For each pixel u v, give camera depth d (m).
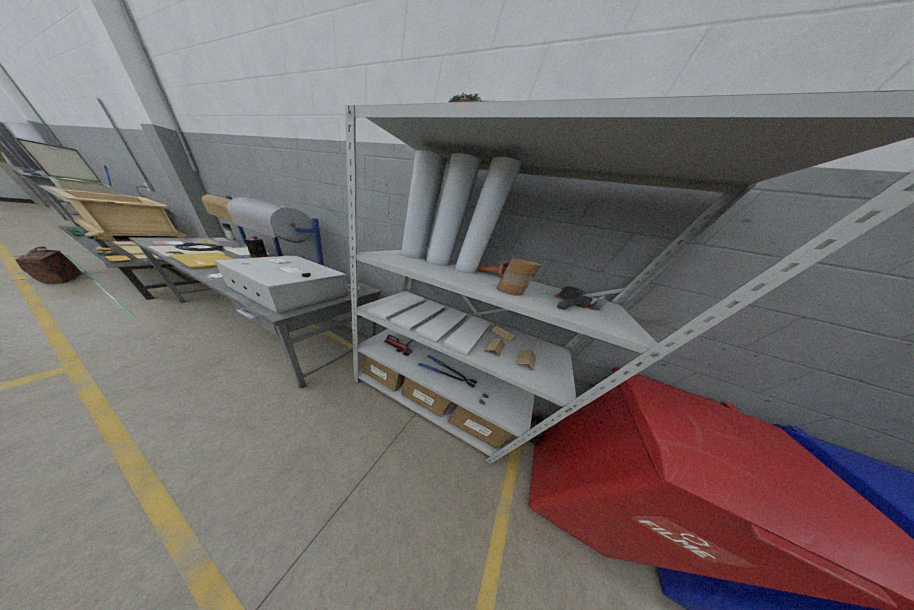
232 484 0.856
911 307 0.546
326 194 1.332
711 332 0.763
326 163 1.213
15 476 0.771
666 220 0.679
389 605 0.661
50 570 0.614
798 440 0.667
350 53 0.878
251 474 0.896
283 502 0.834
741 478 0.478
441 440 1.181
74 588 0.595
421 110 0.469
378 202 1.174
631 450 0.599
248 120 1.340
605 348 0.971
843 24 0.427
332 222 1.431
